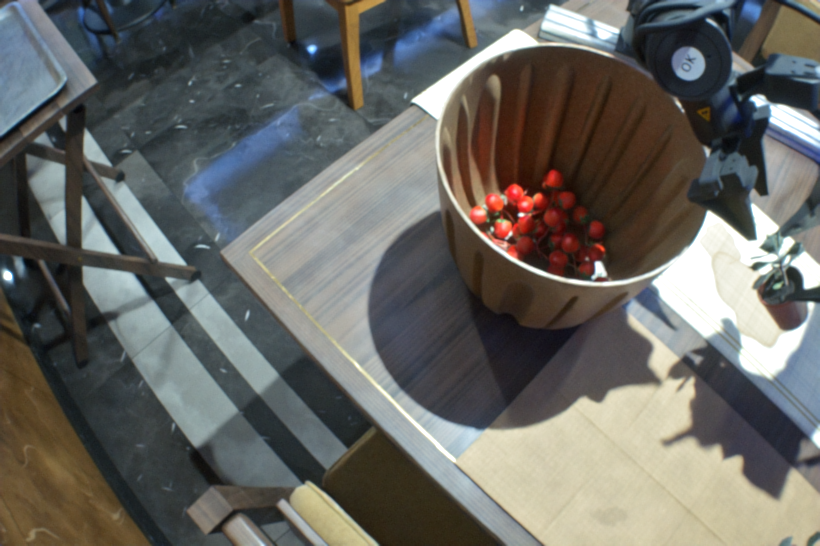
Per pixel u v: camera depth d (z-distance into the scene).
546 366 0.595
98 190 1.612
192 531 1.157
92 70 1.885
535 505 0.523
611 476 0.535
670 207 0.528
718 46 0.314
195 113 1.758
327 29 1.954
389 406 0.578
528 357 0.604
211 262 1.497
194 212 1.573
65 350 1.359
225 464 1.241
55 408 1.144
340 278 0.647
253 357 1.373
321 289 0.640
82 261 1.085
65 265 1.484
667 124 0.507
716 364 0.596
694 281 0.648
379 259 0.659
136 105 1.784
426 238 0.673
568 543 0.503
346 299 0.635
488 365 0.600
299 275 0.648
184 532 1.154
